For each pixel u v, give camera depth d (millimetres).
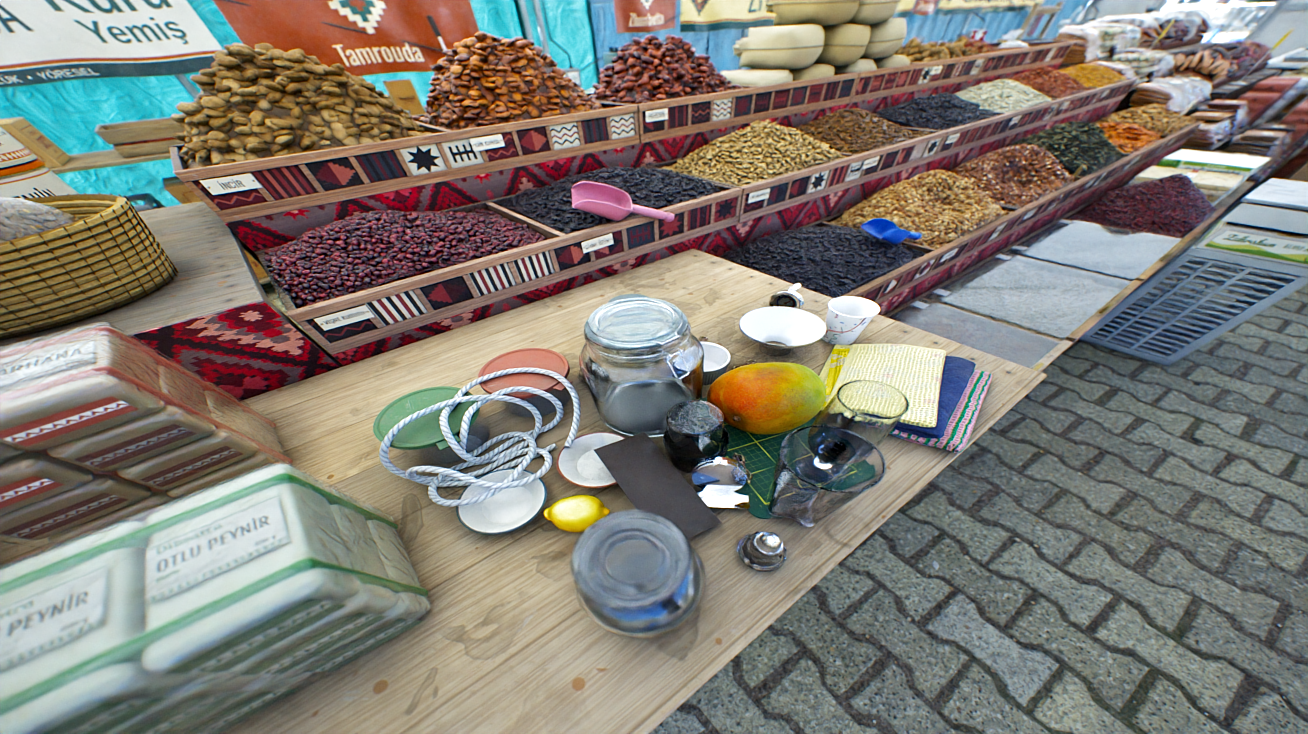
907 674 895
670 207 942
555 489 519
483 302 821
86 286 555
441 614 412
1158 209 1555
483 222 883
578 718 346
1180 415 1415
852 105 1591
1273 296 1311
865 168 1281
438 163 934
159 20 1872
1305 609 955
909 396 568
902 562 1076
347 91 835
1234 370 1574
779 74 1372
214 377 635
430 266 738
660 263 1002
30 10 1694
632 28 3031
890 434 565
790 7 1355
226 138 776
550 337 779
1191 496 1185
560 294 904
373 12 2233
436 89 1004
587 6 2835
